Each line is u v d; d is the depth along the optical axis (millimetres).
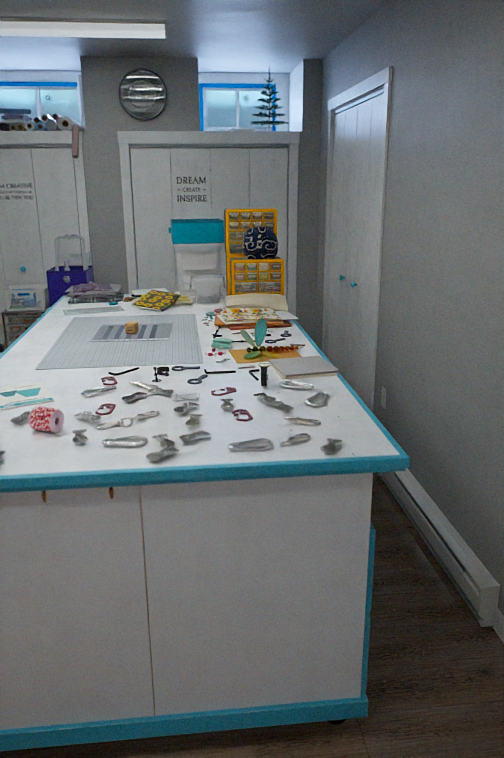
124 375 2178
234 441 1616
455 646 2149
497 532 2197
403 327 3075
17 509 1480
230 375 2169
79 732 1672
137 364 2298
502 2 2029
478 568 2292
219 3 3127
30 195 4646
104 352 2464
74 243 4780
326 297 4718
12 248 4744
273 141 4685
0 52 4252
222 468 1471
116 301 3522
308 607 1650
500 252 2102
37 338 2708
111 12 3277
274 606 1638
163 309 3257
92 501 1494
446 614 2308
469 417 2384
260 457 1521
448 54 2447
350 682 1739
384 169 3239
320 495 1554
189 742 1788
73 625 1590
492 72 2110
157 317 3099
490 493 2238
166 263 4898
